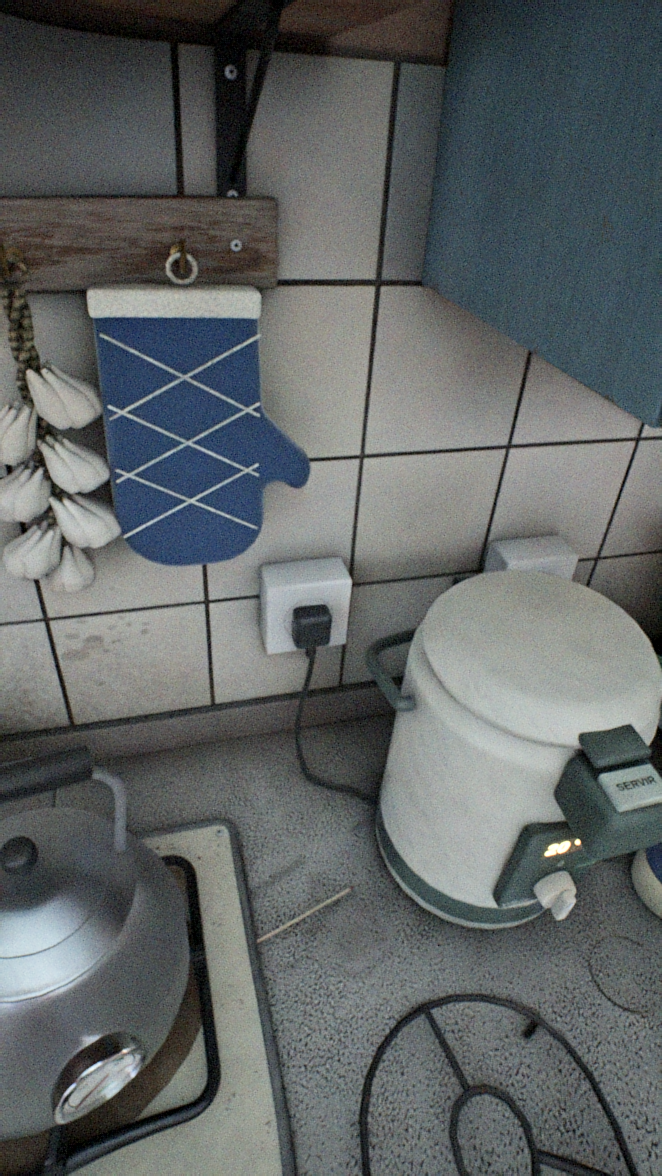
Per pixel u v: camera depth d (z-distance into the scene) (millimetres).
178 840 651
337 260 499
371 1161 458
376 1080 495
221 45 400
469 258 441
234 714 743
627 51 282
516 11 356
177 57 404
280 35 414
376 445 599
